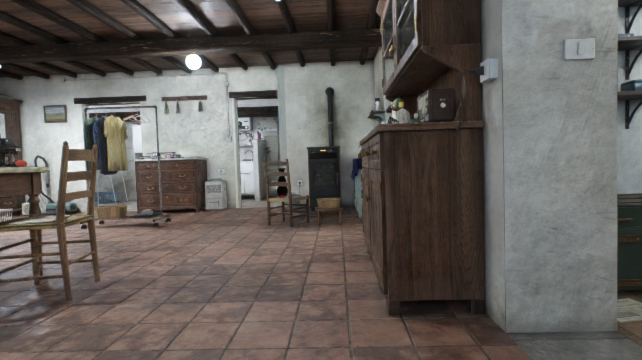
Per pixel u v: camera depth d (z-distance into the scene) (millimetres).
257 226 4368
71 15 3980
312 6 3953
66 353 1455
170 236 3904
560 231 1480
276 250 3100
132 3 3614
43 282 2411
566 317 1494
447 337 1482
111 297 2081
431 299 1698
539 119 1462
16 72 6142
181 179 5876
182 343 1507
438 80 2285
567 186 1472
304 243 3337
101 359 1399
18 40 4579
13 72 6136
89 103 6374
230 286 2210
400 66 2103
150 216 4641
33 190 2454
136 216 4668
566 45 1440
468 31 1641
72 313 1865
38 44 4841
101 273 2577
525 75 1458
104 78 6334
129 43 4607
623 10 2344
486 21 1598
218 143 6331
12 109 6230
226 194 6364
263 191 7929
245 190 7955
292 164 6220
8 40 4461
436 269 1692
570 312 1493
